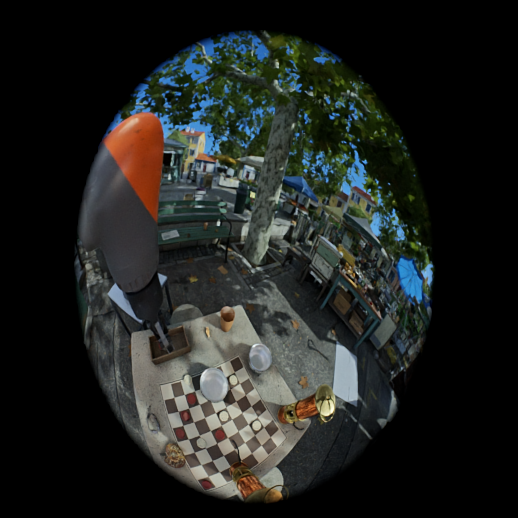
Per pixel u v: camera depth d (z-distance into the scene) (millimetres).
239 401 370
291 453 496
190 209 1804
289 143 1685
